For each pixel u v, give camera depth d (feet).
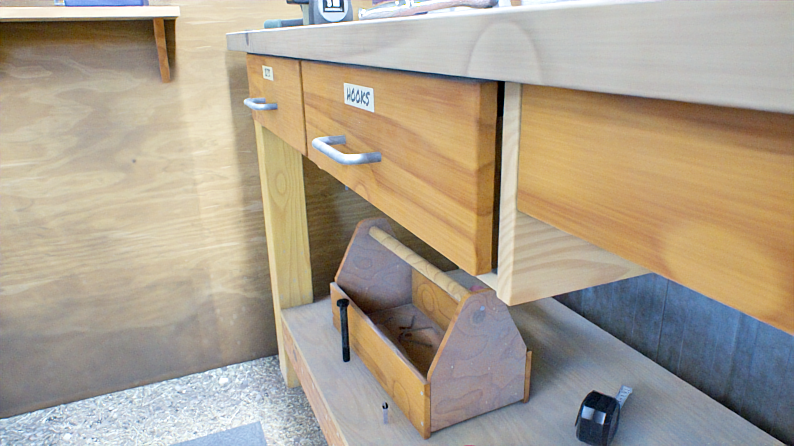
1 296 4.315
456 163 1.323
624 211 0.938
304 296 4.689
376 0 4.140
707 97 0.627
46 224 4.292
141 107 4.313
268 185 4.294
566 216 1.078
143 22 4.154
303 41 2.184
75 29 4.002
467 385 3.125
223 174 4.703
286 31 2.418
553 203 1.109
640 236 0.914
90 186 4.334
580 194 1.032
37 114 4.061
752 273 0.744
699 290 0.825
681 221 0.836
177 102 4.403
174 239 4.701
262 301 5.176
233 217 4.842
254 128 4.693
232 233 4.879
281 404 4.706
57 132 4.143
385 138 1.716
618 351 3.906
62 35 3.982
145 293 4.737
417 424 3.151
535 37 0.886
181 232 4.706
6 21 3.790
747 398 3.856
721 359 3.999
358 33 1.613
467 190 1.293
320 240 5.226
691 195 0.813
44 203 4.245
